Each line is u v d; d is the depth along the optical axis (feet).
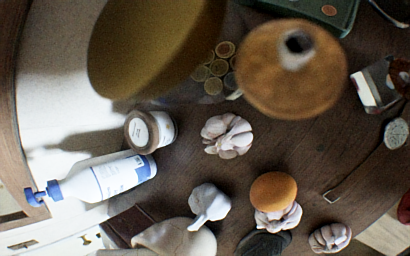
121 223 0.655
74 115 0.603
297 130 0.435
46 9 0.273
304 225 0.356
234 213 0.522
